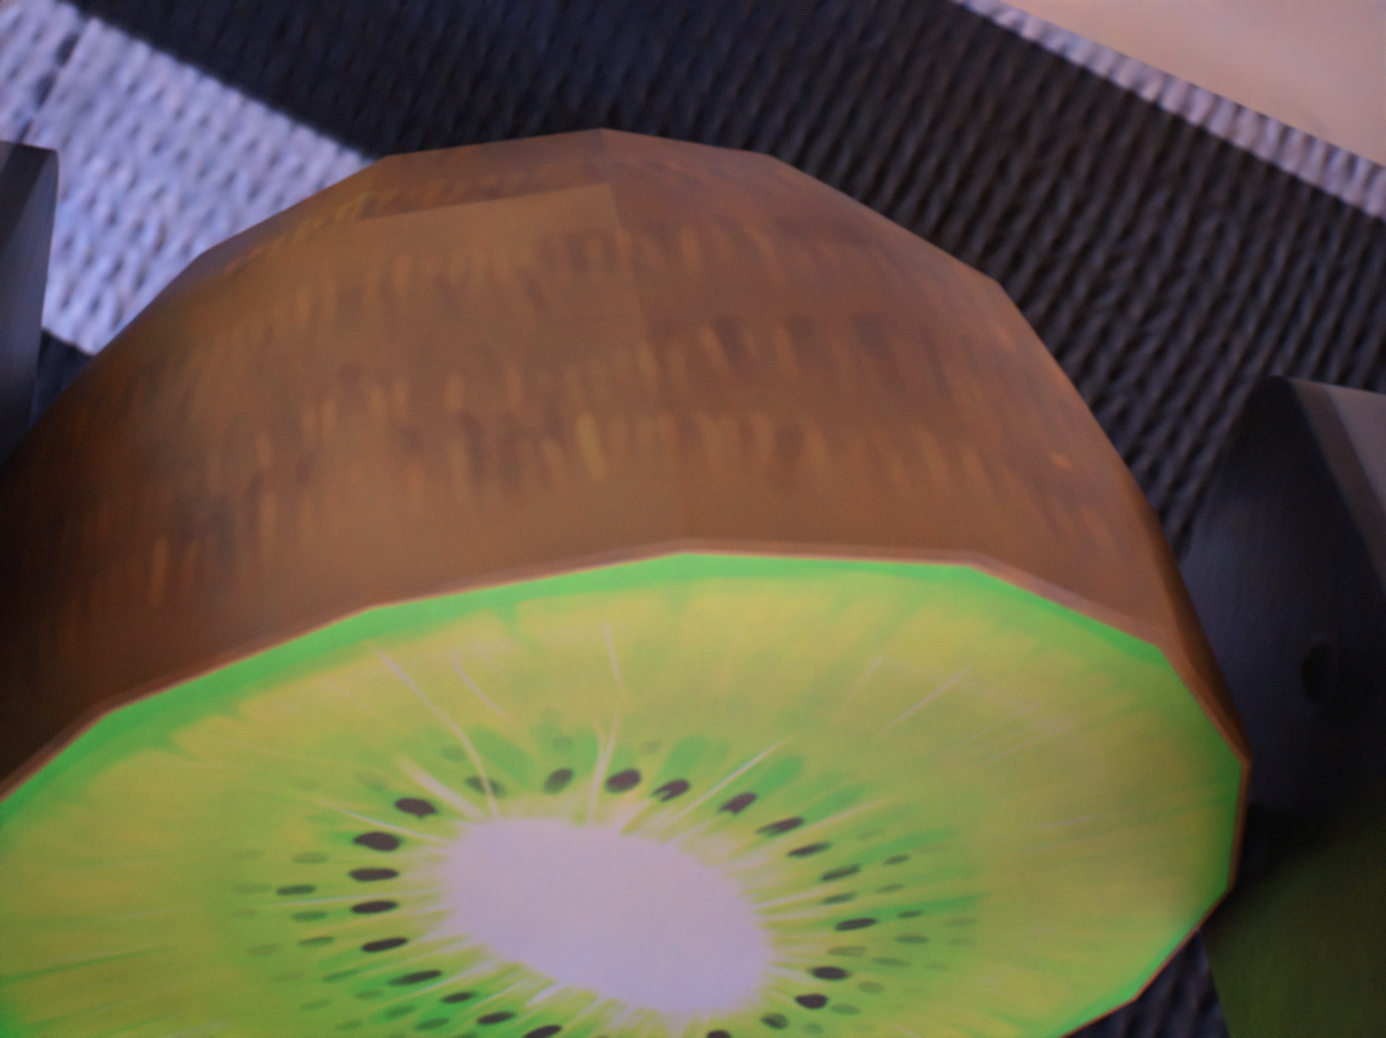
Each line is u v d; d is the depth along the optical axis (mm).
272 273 99
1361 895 94
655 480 86
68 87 140
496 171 103
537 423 88
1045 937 108
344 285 96
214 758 90
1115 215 144
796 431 88
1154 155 144
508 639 87
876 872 102
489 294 93
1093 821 101
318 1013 106
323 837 95
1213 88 144
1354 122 140
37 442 103
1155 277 143
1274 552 109
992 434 93
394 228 98
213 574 88
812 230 98
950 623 89
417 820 95
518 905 101
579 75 143
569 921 102
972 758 96
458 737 91
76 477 97
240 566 88
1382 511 103
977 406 93
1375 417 110
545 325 92
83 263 138
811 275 95
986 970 109
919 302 96
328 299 96
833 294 94
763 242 97
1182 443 141
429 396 90
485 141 142
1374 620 98
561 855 98
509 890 100
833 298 94
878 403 90
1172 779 99
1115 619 90
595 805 96
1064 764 97
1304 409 109
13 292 107
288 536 88
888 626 89
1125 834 102
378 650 86
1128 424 141
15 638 95
